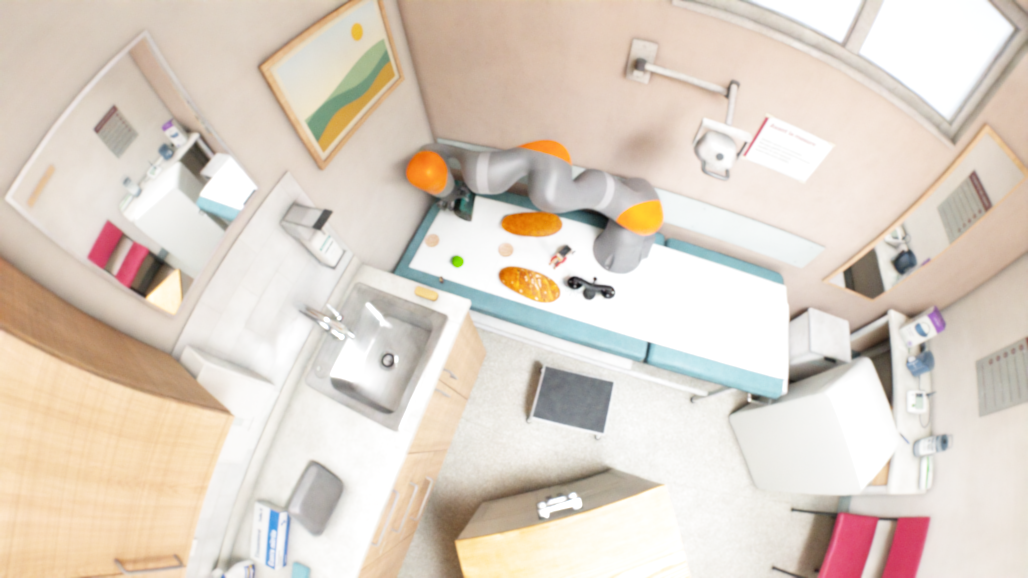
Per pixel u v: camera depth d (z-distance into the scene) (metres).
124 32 0.281
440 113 1.461
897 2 0.370
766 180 1.117
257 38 0.598
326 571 0.797
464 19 1.013
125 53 0.302
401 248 1.668
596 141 1.314
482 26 1.021
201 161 0.581
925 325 0.984
